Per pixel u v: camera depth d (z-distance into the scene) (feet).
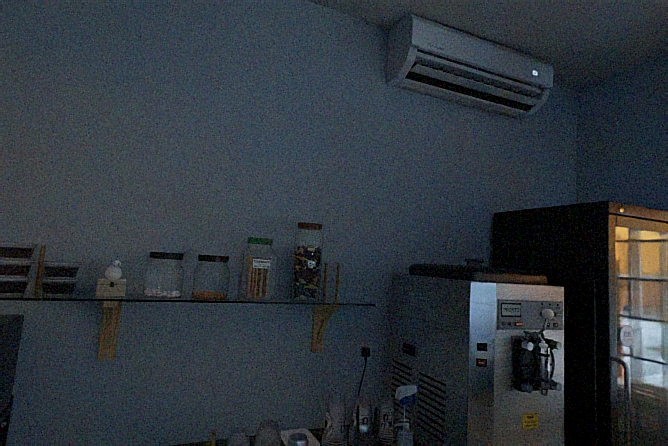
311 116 5.862
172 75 5.139
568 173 7.956
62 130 4.632
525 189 7.473
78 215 4.637
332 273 5.832
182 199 5.086
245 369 5.258
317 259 5.310
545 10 5.856
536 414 4.596
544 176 7.690
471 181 6.977
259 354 5.341
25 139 4.492
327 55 6.031
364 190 6.131
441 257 6.620
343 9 6.098
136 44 4.999
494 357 4.416
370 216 6.143
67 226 4.589
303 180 5.748
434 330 5.014
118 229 4.785
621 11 5.804
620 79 7.463
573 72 7.561
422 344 5.204
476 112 7.123
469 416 4.379
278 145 5.634
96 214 4.707
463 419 4.433
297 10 5.885
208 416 5.045
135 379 4.756
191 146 5.172
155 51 5.079
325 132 5.935
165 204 5.004
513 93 6.666
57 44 4.673
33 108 4.541
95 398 4.591
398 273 6.274
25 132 4.497
